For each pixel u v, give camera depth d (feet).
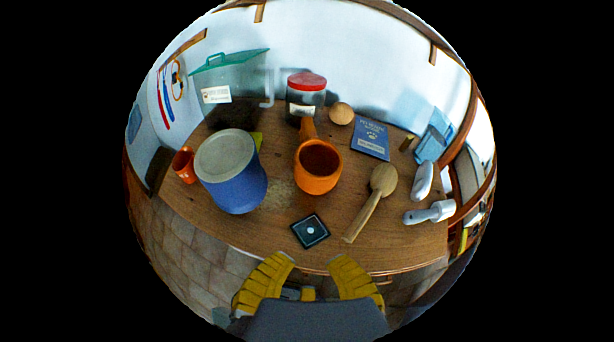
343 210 0.892
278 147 1.125
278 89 1.496
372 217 0.875
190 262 2.098
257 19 0.699
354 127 1.327
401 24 0.475
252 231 0.760
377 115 1.506
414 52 0.728
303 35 0.938
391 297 2.044
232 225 0.759
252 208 0.760
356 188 0.989
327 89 1.406
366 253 0.736
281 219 0.826
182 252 2.174
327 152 0.942
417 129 1.461
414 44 0.637
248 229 0.763
